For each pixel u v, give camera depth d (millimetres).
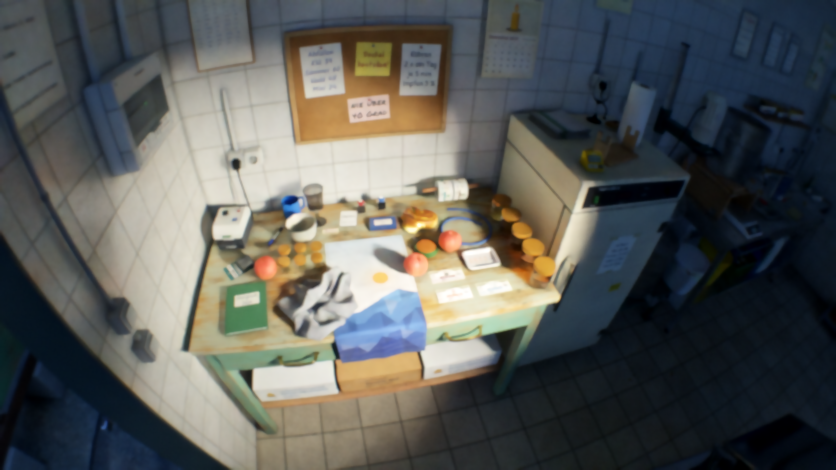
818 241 2312
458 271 1346
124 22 690
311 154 1468
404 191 1703
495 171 1751
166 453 943
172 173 1124
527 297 1263
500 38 1303
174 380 924
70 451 1207
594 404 1758
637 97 1259
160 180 1026
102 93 604
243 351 1057
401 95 1389
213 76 1149
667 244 1772
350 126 1422
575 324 1742
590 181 1127
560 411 1738
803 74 1777
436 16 1221
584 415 1711
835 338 1896
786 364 1798
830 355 1776
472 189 1772
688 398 1725
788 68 1704
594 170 1171
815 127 2186
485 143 1636
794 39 1541
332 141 1439
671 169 1257
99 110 624
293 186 1541
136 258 835
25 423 1212
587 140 1377
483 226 1558
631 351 2019
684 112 1776
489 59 1353
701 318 2198
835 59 1738
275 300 1199
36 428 1220
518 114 1528
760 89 1786
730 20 1409
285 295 1219
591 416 1704
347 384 1532
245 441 1390
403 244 1449
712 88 1701
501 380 1713
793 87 1844
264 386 1439
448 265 1372
